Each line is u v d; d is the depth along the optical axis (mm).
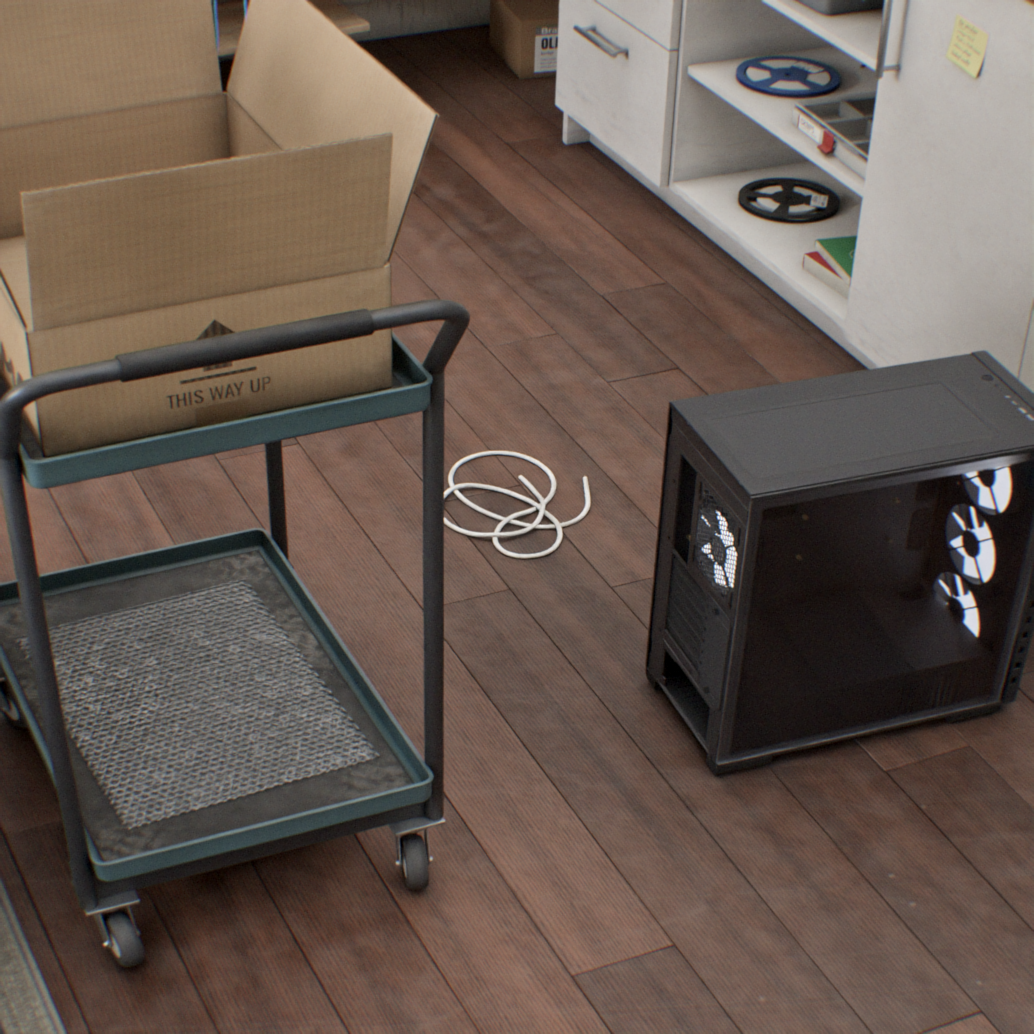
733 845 2535
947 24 2884
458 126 4266
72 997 2300
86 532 3047
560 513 3116
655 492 3167
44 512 3088
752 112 3518
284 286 1897
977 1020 2302
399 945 2385
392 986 2331
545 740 2690
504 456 3240
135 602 2645
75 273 1787
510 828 2552
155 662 2546
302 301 1915
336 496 3139
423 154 1871
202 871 2333
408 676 2792
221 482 3163
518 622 2894
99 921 2312
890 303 3236
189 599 2653
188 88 2242
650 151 3830
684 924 2422
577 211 3950
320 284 1912
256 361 1937
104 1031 2260
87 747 2412
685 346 3534
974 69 2850
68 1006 2288
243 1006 2299
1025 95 2772
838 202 3759
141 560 2689
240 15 4144
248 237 1835
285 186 1807
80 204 1733
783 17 3691
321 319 1826
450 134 4232
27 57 2155
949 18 2876
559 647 2851
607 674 2805
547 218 3922
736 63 3690
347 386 1999
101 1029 2262
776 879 2487
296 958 2363
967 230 2991
